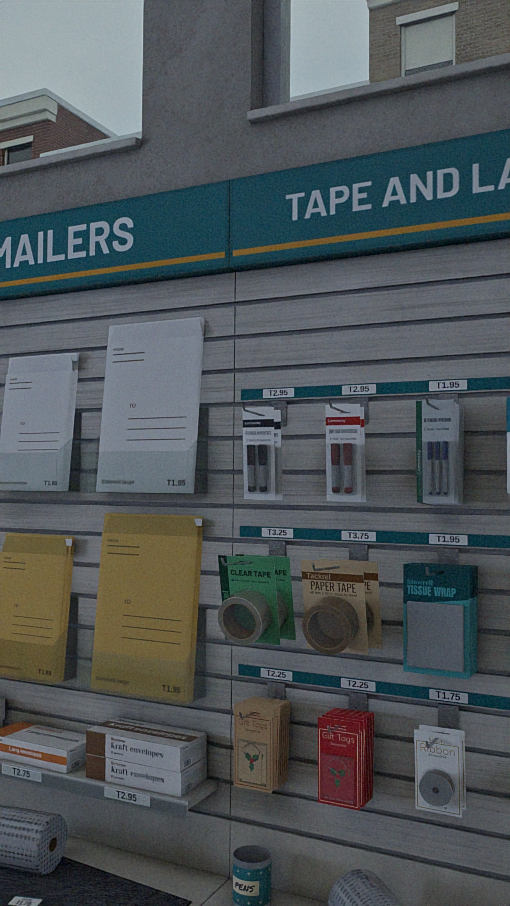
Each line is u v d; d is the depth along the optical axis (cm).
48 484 192.5
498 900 148.0
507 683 148.8
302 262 171.2
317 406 168.1
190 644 173.8
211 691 176.6
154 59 192.7
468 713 151.7
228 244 175.8
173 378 180.7
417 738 145.5
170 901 162.2
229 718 174.3
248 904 158.6
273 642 156.9
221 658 175.8
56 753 179.6
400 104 164.6
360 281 164.9
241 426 175.9
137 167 193.6
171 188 189.0
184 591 176.2
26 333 204.8
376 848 159.7
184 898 164.1
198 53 187.1
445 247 157.3
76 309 197.8
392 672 158.6
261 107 185.7
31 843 169.3
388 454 160.8
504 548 150.0
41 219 200.0
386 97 166.0
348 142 169.4
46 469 193.4
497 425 151.5
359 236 162.1
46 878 171.1
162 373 182.2
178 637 175.1
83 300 197.0
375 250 161.8
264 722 157.6
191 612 174.8
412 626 144.8
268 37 186.4
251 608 152.2
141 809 183.5
